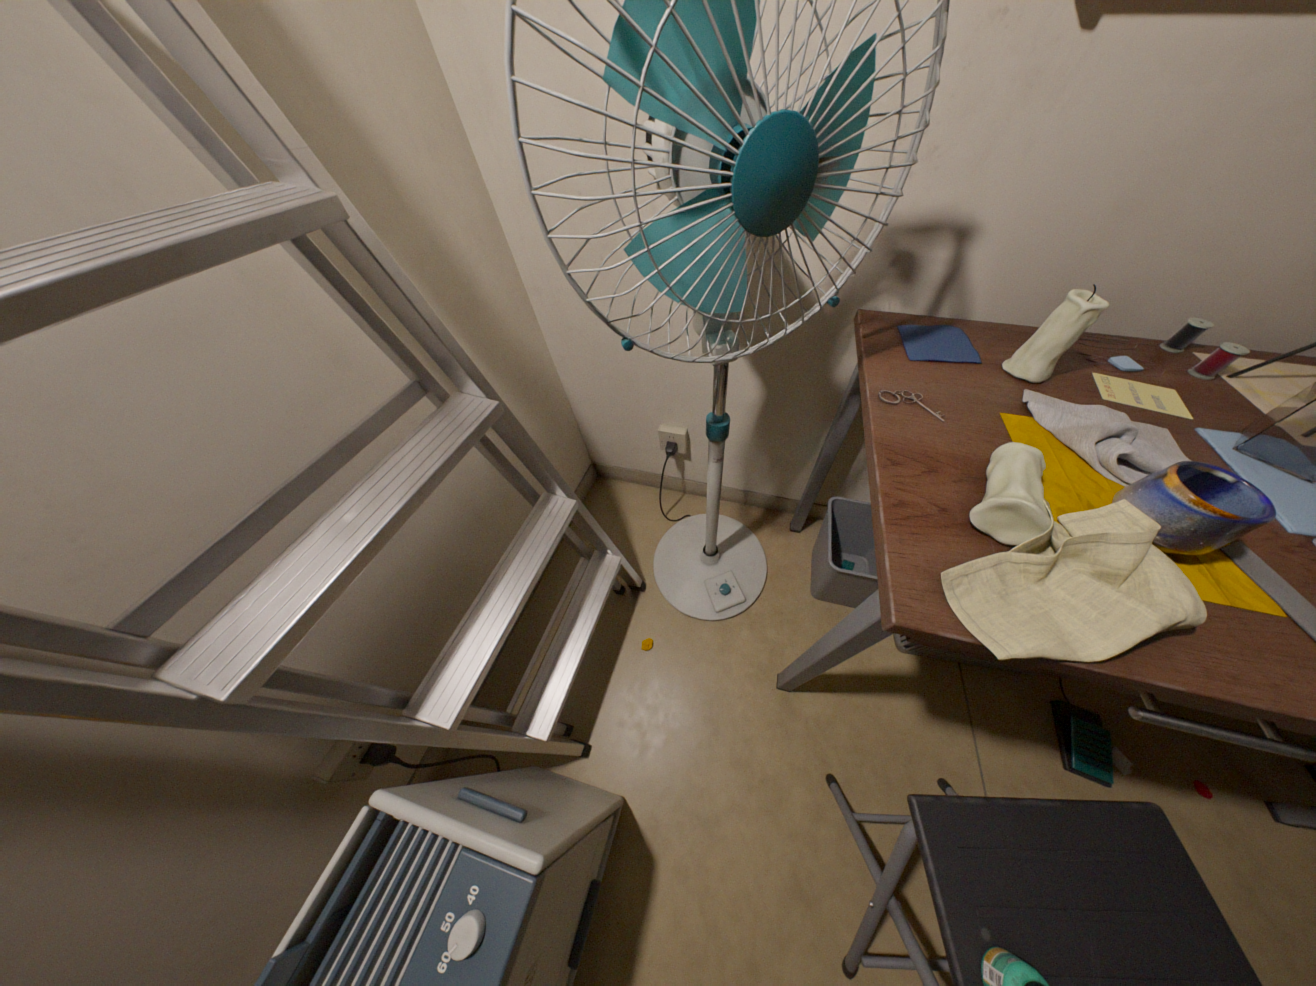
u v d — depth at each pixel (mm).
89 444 309
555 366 976
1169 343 541
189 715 268
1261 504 277
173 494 361
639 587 1034
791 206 313
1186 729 309
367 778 605
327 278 376
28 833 310
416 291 408
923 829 410
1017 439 423
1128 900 371
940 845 401
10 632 229
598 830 577
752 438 1007
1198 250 488
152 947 401
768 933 647
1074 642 273
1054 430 423
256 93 282
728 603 1001
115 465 324
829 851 713
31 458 283
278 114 294
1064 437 413
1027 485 320
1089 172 459
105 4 276
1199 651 272
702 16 254
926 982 422
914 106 453
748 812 753
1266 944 619
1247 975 336
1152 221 479
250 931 497
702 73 275
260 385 411
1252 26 350
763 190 294
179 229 248
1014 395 478
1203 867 683
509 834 394
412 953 343
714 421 614
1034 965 346
